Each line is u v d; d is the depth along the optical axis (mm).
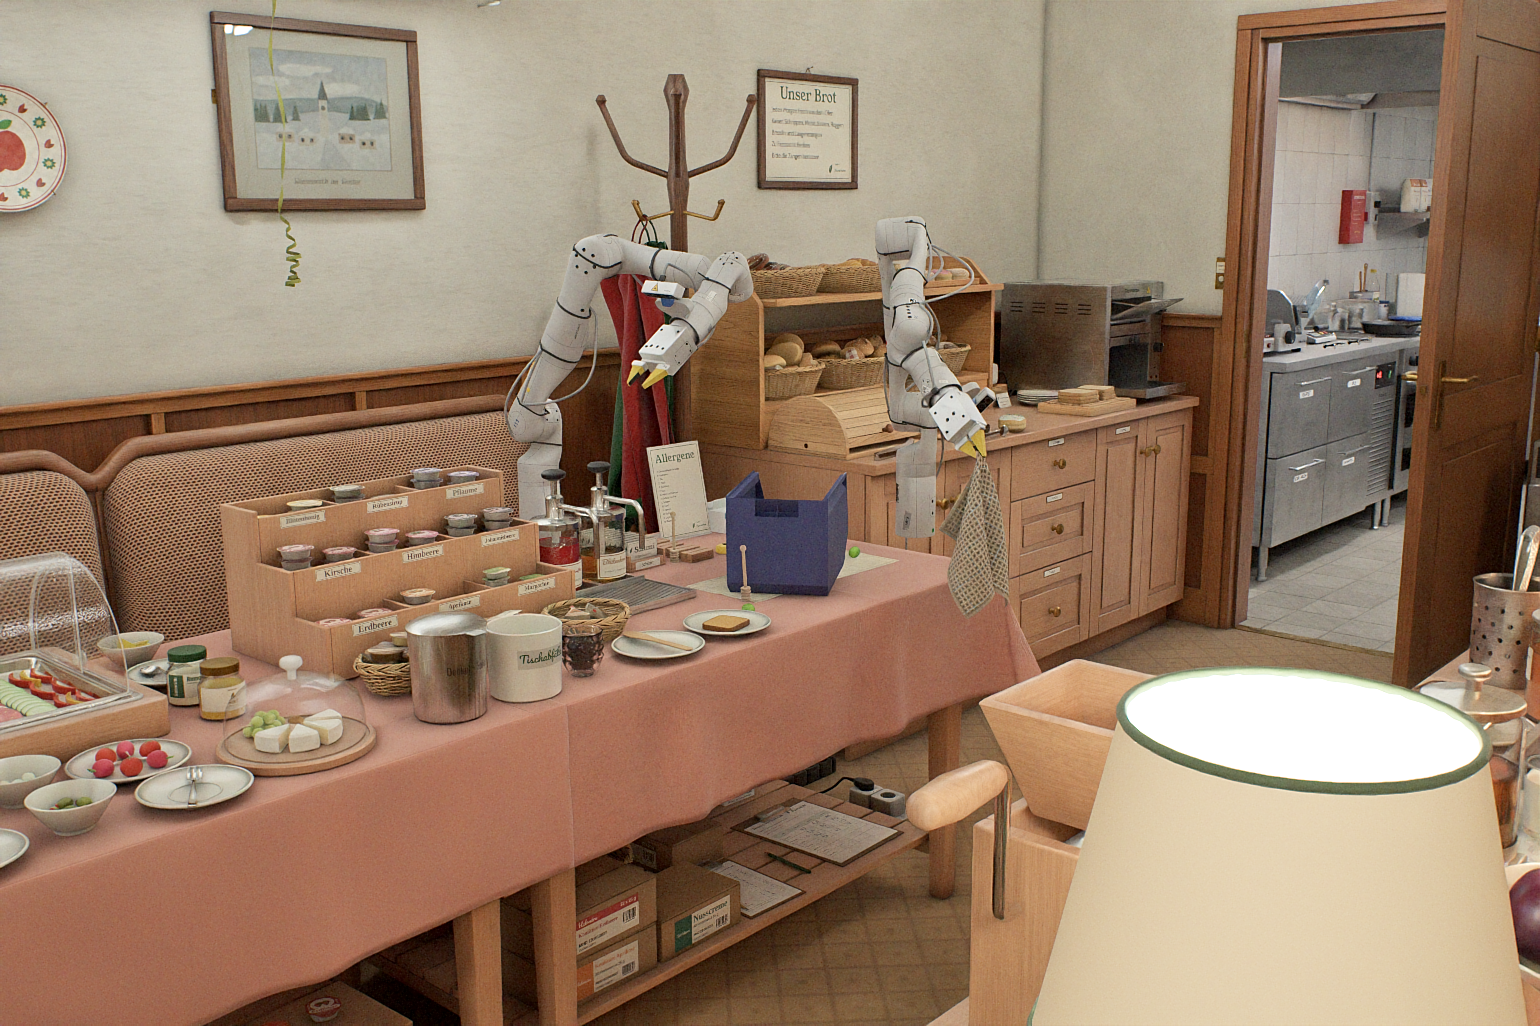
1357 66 6612
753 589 2892
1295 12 4794
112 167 2981
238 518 2459
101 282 2995
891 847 3181
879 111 4791
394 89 3436
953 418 2806
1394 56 6500
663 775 2441
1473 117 3771
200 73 3091
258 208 3209
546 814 2245
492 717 2199
